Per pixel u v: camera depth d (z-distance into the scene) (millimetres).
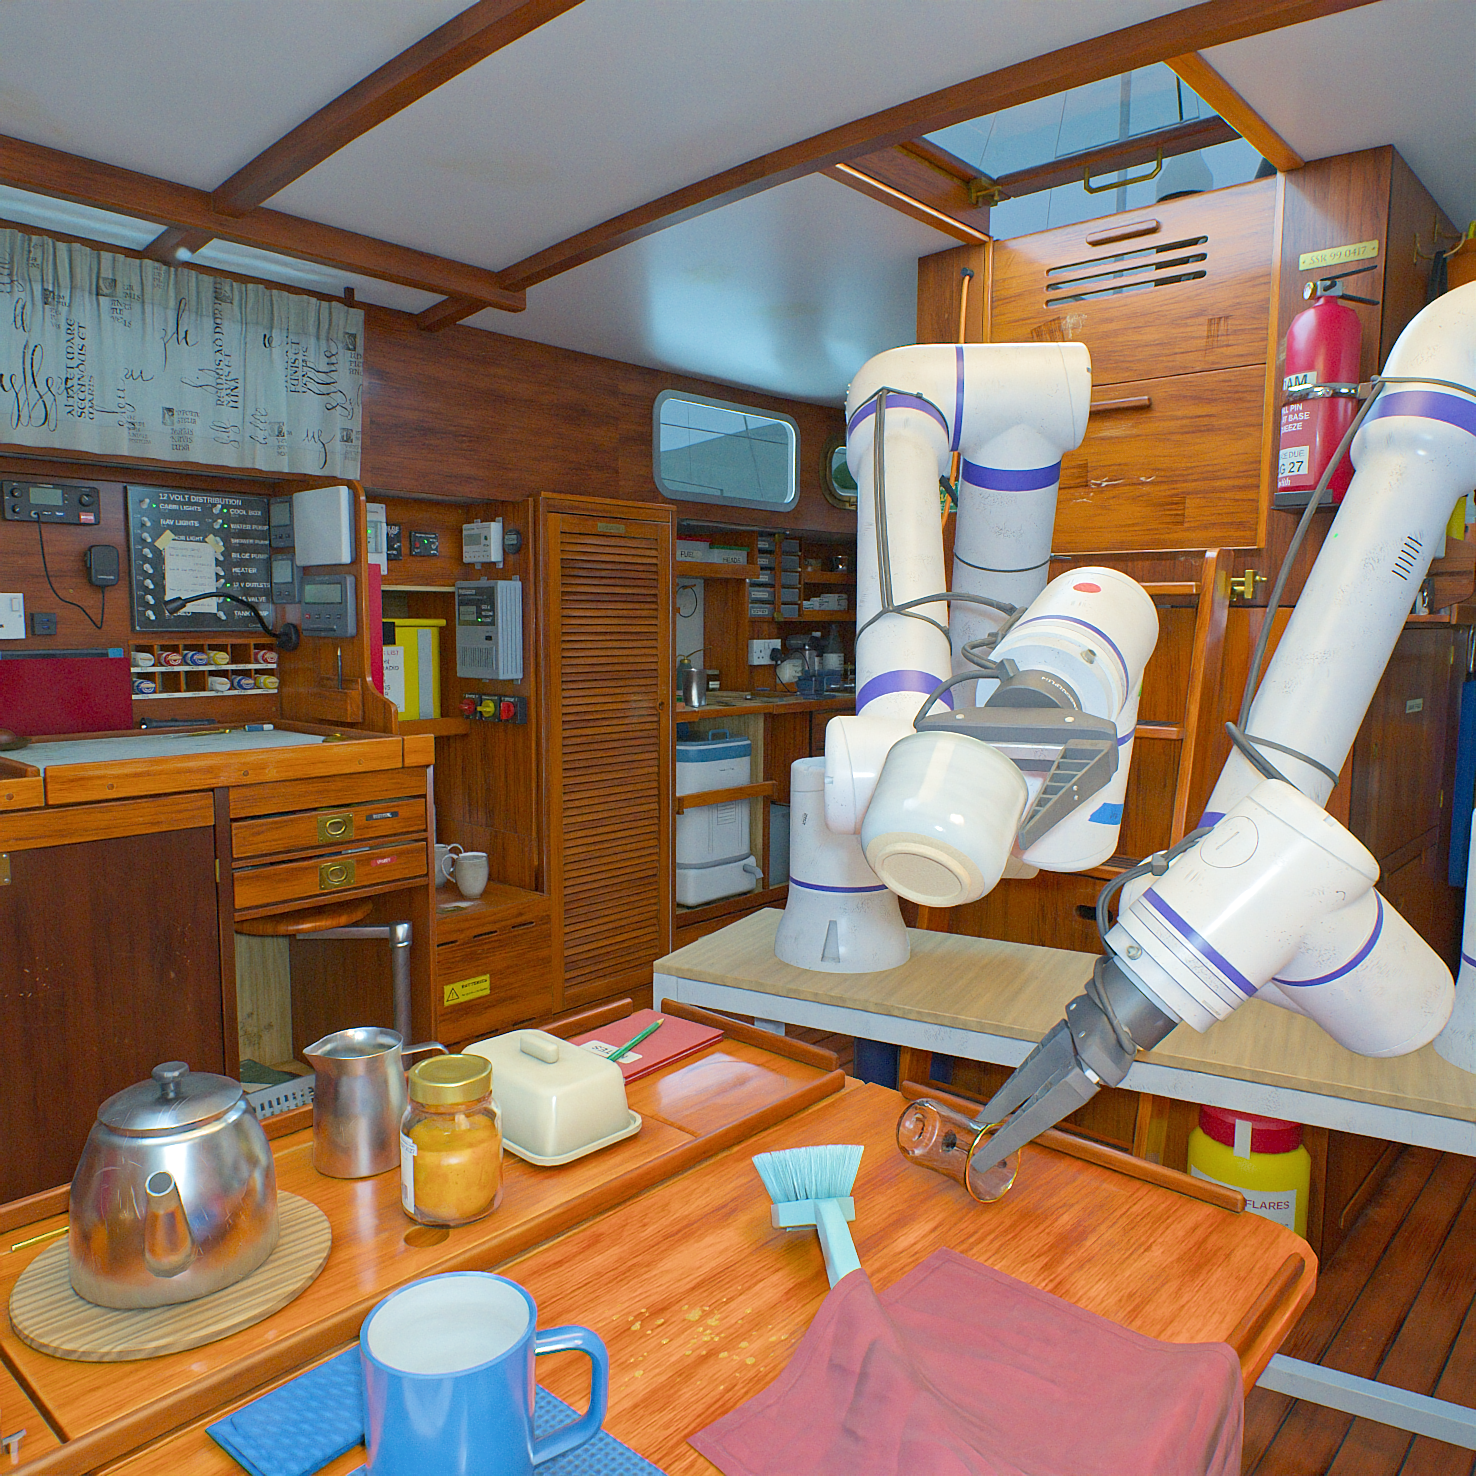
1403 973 809
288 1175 880
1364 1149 2240
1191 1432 599
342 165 1891
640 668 3157
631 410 3120
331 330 2373
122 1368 654
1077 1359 669
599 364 3024
